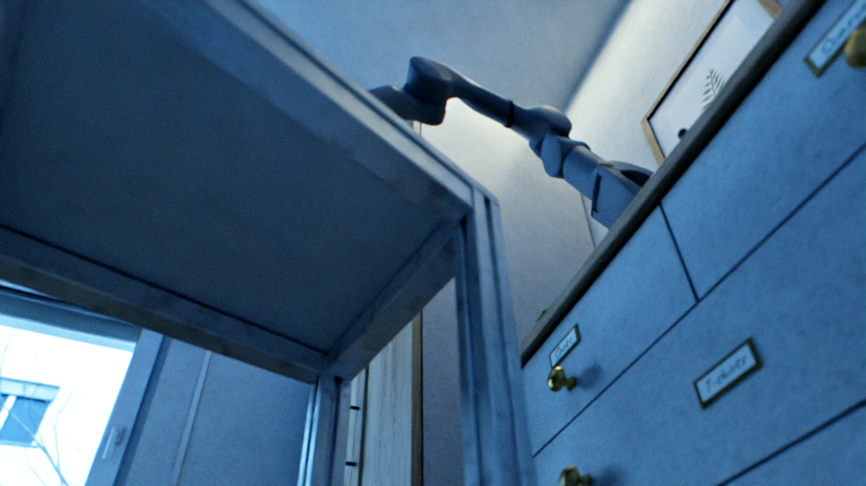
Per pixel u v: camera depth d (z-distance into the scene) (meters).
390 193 0.511
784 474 0.383
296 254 0.551
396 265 0.587
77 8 0.354
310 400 0.671
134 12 0.361
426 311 0.978
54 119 0.407
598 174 0.781
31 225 0.474
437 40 1.721
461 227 0.510
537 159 1.632
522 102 1.940
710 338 0.470
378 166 0.450
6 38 0.340
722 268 0.473
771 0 1.125
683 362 0.493
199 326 0.569
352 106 0.417
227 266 0.548
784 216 0.425
